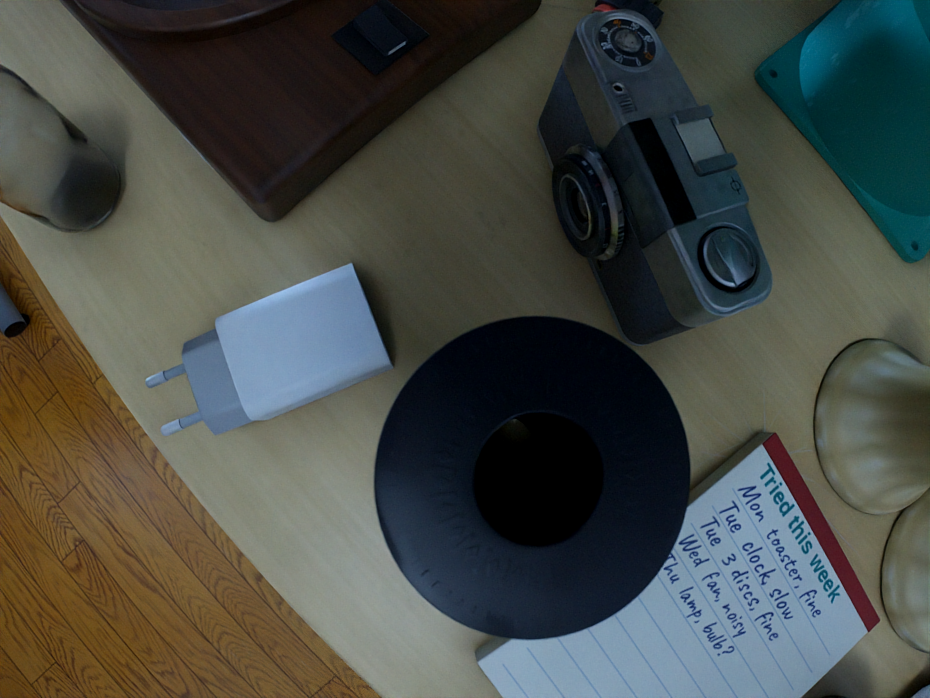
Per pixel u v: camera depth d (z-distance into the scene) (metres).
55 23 0.205
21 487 0.928
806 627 0.194
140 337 0.192
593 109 0.165
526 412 0.129
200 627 0.937
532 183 0.218
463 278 0.209
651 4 0.198
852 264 0.232
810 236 0.231
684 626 0.189
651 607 0.188
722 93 0.237
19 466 0.933
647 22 0.160
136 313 0.193
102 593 0.920
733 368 0.217
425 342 0.204
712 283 0.151
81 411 0.966
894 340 0.229
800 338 0.223
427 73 0.197
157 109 0.205
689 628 0.189
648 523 0.129
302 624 0.963
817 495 0.214
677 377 0.213
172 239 0.198
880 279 0.233
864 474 0.202
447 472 0.125
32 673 0.878
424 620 0.189
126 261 0.195
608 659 0.184
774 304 0.223
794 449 0.215
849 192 0.238
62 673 0.885
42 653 0.886
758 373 0.218
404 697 0.184
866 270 0.233
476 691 0.187
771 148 0.235
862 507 0.210
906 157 0.201
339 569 0.189
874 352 0.216
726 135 0.233
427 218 0.211
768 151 0.235
